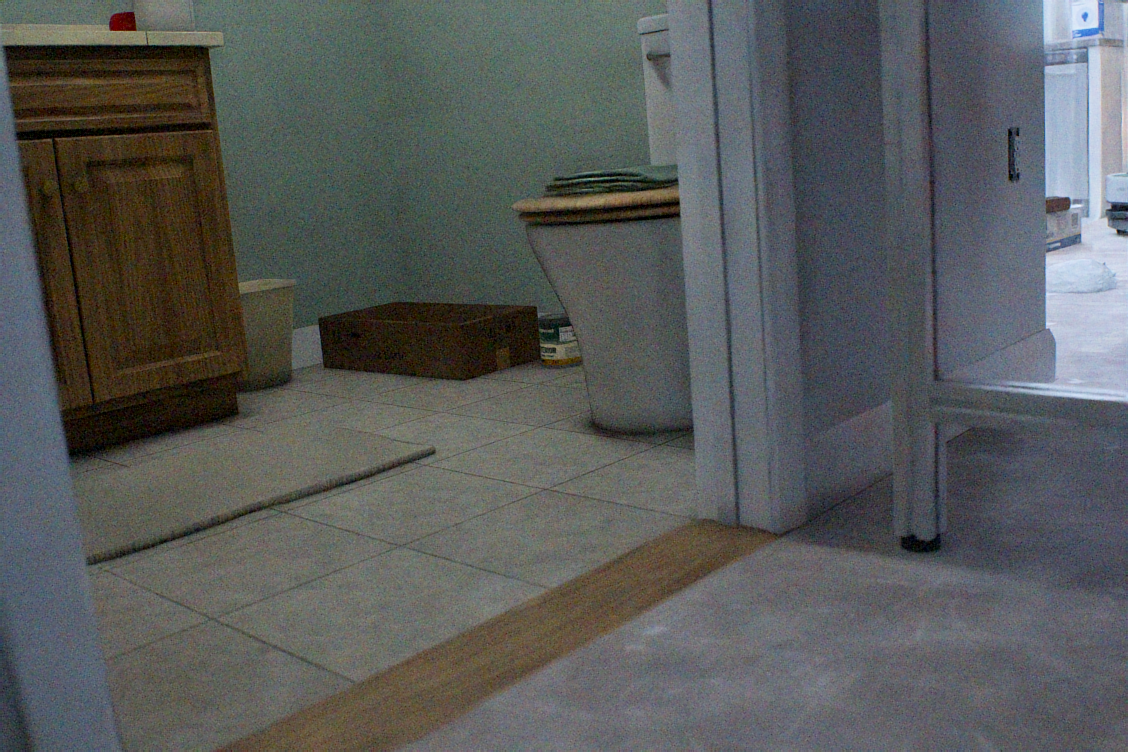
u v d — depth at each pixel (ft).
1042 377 7.257
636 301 6.612
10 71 6.803
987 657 3.637
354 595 4.666
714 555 4.741
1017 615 3.924
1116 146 18.926
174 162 7.685
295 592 4.751
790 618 4.076
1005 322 6.834
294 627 4.379
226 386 8.437
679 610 4.235
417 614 4.414
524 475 6.239
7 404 2.465
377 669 3.951
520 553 5.008
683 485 5.812
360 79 10.685
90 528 5.800
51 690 2.582
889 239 4.415
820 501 5.194
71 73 7.099
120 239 7.415
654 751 3.250
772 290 4.781
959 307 6.307
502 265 10.292
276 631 4.353
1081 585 4.124
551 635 4.081
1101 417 3.991
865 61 5.313
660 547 4.891
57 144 7.054
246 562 5.175
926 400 4.436
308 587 4.798
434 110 10.516
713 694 3.561
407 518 5.641
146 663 4.143
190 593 4.832
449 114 10.385
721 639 3.955
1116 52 18.631
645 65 7.946
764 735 3.284
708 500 5.196
